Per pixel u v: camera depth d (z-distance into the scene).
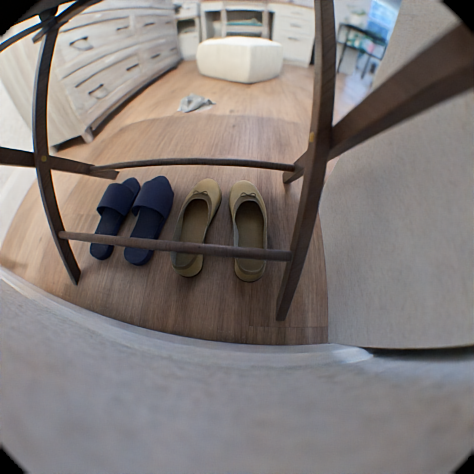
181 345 0.216
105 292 0.343
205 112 0.674
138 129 0.632
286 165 0.357
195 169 0.503
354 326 0.238
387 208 0.192
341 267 0.312
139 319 0.324
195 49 1.304
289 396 0.096
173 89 0.861
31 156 0.178
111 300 0.336
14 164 0.142
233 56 0.717
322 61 0.130
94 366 0.085
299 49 1.167
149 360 0.148
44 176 0.215
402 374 0.089
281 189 0.474
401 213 0.165
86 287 0.343
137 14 0.398
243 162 0.359
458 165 0.074
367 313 0.213
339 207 0.334
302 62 1.322
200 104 0.670
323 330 0.323
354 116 0.126
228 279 0.368
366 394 0.076
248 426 0.058
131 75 0.676
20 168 0.432
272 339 0.317
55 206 0.261
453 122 0.065
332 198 0.367
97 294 0.339
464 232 0.076
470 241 0.069
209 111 0.678
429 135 0.102
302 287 0.362
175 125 0.627
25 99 0.258
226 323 0.330
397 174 0.166
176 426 0.051
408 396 0.052
